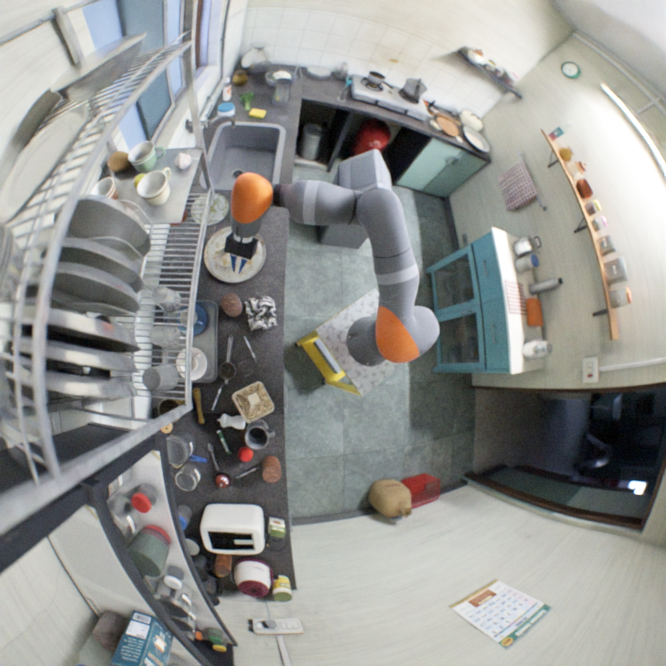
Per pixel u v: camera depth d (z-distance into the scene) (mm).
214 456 917
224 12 516
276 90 1159
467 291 1917
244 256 814
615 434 2843
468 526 1344
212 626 334
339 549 1281
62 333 328
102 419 508
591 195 918
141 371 812
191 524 813
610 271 842
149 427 347
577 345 1195
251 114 1199
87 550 132
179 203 485
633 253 720
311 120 2103
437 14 740
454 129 1696
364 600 775
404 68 1425
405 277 722
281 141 1244
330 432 1867
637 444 2160
